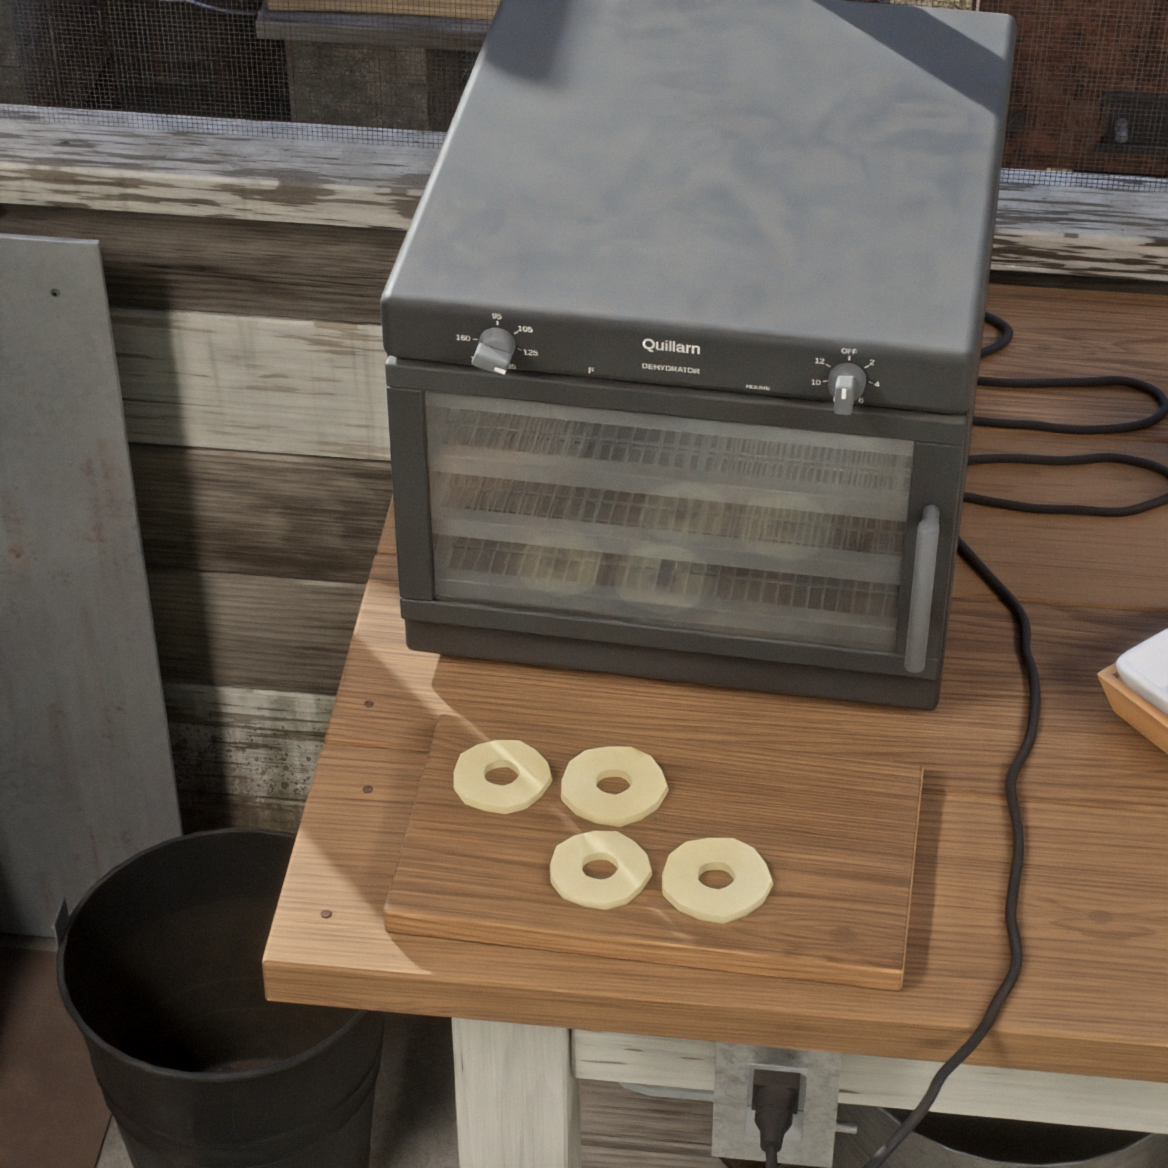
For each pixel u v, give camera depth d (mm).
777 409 1610
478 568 1810
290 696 2621
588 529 1718
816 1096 1664
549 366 1617
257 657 2593
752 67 1798
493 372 1597
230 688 2627
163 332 2355
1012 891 1655
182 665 2612
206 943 2559
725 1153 1710
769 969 1609
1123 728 1769
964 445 1619
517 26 1837
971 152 1721
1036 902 1658
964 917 1649
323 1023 2600
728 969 1614
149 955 2529
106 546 2400
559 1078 1740
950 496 1629
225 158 2201
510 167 1710
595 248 1644
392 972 1619
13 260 2211
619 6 1857
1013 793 1717
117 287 2330
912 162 1713
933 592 1680
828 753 1753
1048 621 1846
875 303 1601
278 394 2385
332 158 2201
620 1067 1743
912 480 1627
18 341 2264
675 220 1666
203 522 2489
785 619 1733
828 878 1646
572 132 1739
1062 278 2213
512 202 1681
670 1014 1611
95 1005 2467
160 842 2641
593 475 1683
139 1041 2558
